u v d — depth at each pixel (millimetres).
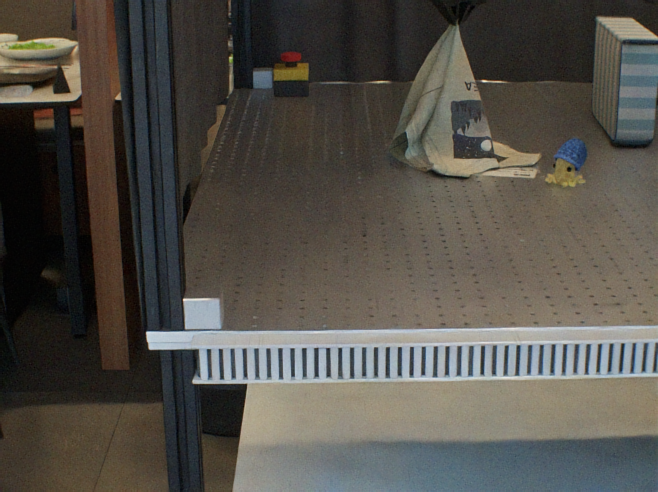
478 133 1892
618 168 1901
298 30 2506
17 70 3406
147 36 1217
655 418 2478
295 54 2421
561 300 1379
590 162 1936
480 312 1349
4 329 3278
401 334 1302
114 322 3255
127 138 1246
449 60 1873
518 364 1292
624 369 1290
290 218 1678
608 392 2599
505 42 2517
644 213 1681
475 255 1526
